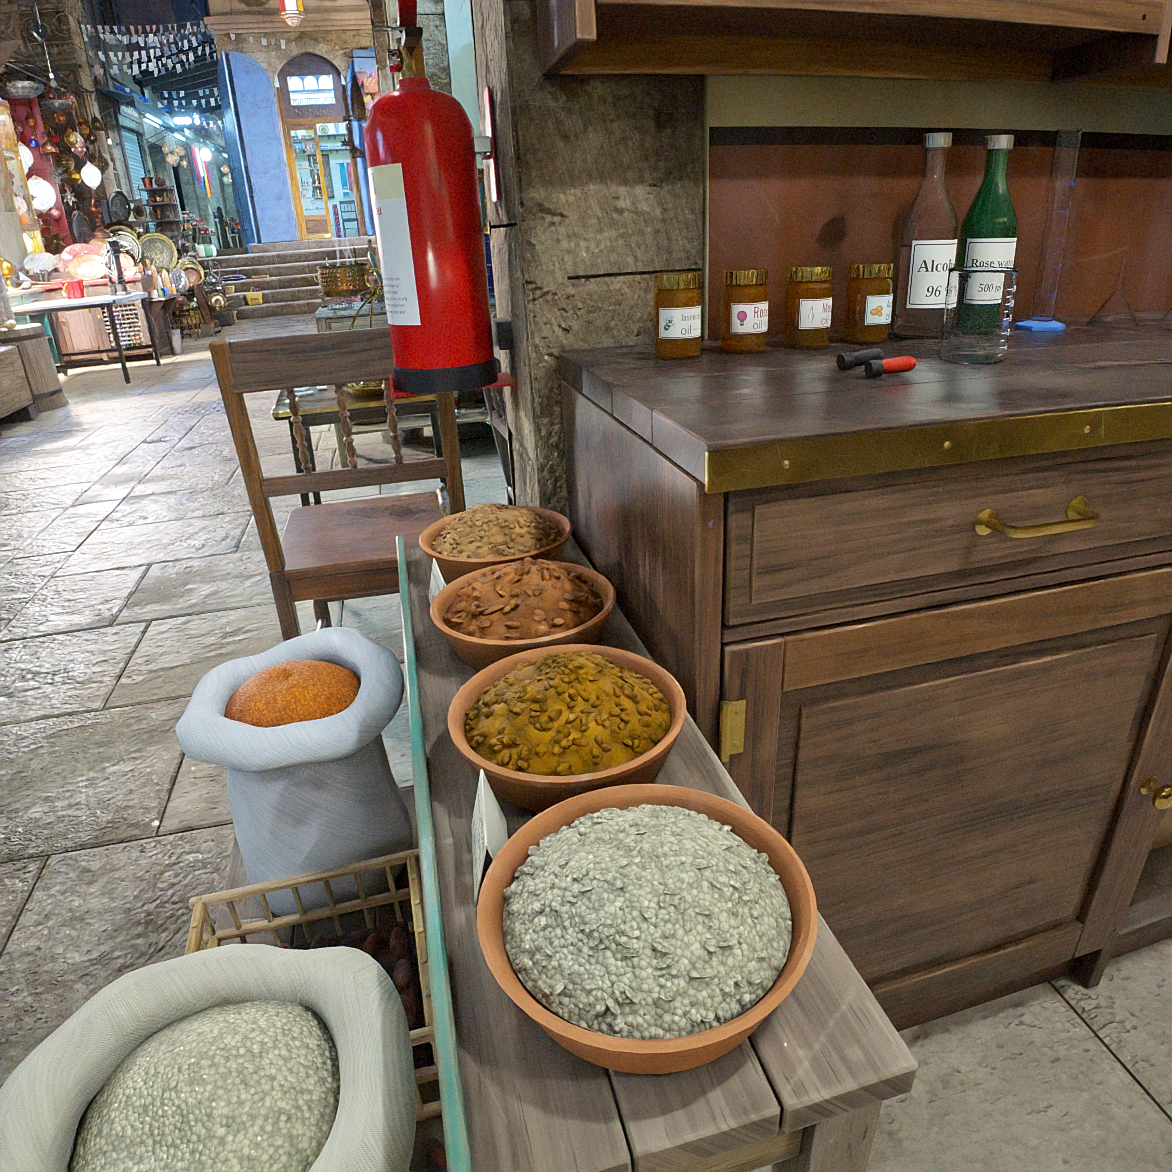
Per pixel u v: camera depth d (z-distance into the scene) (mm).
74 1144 441
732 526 609
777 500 608
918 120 1015
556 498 1104
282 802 901
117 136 15285
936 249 929
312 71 15383
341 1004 498
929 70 978
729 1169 407
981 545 675
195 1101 430
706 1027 365
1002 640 731
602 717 559
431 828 528
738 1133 361
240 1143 418
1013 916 930
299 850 927
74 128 9712
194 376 6833
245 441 1304
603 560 934
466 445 4027
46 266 7830
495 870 450
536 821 487
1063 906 952
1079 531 698
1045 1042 995
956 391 688
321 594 1487
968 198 1075
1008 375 752
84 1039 477
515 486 1370
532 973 394
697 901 395
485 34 986
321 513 1738
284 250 16176
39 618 2358
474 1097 375
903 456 596
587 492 965
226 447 4280
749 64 925
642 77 916
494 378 1126
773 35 906
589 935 388
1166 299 1226
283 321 11348
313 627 2219
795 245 1043
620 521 829
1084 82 1034
